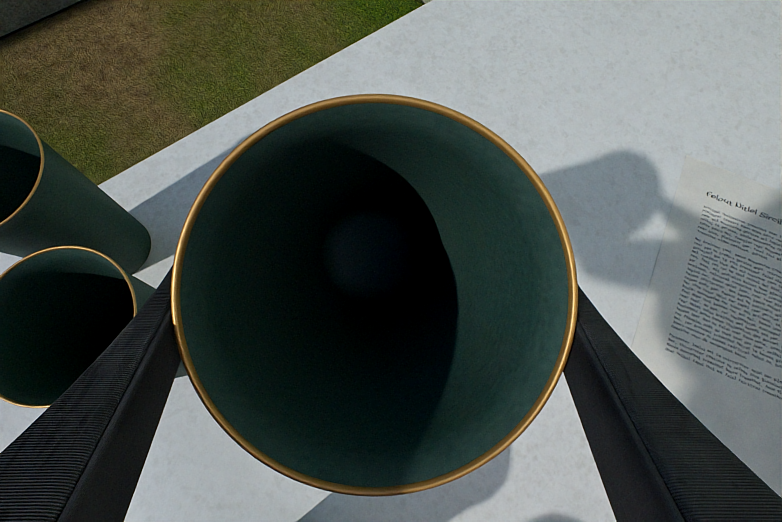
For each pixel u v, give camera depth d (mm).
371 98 76
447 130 81
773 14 426
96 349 273
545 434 322
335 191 148
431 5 423
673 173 380
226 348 91
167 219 361
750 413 328
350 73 401
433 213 153
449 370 114
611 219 367
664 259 358
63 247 209
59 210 240
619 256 359
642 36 417
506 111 393
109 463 61
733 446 321
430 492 311
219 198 81
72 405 64
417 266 210
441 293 160
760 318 347
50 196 230
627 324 344
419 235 204
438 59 407
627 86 402
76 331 258
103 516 60
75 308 253
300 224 148
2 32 1439
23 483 55
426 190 133
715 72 408
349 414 105
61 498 54
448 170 101
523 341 91
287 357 116
